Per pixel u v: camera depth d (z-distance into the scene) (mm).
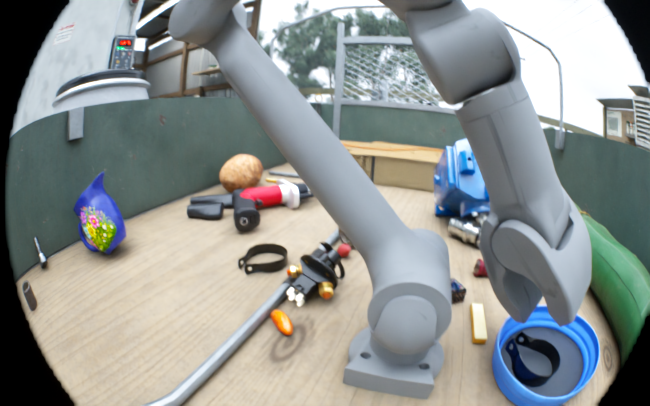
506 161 164
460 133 1375
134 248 443
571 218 168
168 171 695
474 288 394
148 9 2319
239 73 216
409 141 1486
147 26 2893
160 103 615
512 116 151
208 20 209
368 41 1397
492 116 158
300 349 278
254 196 680
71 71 823
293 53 46965
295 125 215
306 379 236
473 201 548
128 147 543
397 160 971
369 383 221
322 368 252
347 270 452
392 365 229
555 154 813
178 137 710
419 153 1125
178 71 3301
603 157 445
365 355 251
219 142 890
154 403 146
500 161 168
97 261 365
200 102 765
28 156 218
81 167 406
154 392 170
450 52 153
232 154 969
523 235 163
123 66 1280
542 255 152
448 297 183
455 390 211
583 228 166
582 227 166
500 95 150
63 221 360
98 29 895
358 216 216
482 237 204
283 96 216
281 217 668
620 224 340
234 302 348
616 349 138
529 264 166
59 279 264
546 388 165
